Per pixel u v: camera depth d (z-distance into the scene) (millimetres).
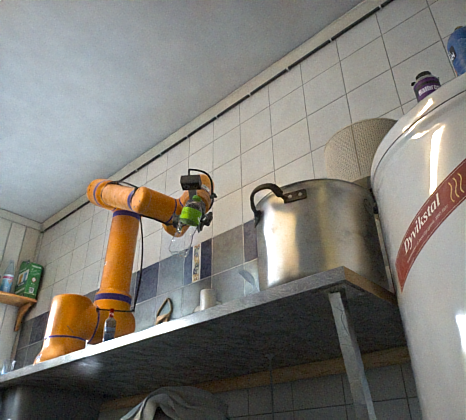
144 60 2234
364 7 1970
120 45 2155
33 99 2457
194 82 2361
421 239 740
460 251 663
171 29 2080
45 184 3176
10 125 2637
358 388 816
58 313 1742
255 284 1836
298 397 1511
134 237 2072
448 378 646
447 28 1654
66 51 2181
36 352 2961
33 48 2163
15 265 3417
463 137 713
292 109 2088
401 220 805
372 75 1823
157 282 2317
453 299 657
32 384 1789
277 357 1427
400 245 804
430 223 726
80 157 2910
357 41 1958
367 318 1071
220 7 1986
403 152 824
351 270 887
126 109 2531
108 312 1854
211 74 2316
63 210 3468
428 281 712
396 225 823
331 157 1423
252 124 2260
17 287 3314
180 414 1239
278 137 2082
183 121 2621
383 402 1315
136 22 2046
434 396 678
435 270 700
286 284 946
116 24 2054
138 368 1544
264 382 1597
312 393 1481
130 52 2191
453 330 648
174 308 2141
